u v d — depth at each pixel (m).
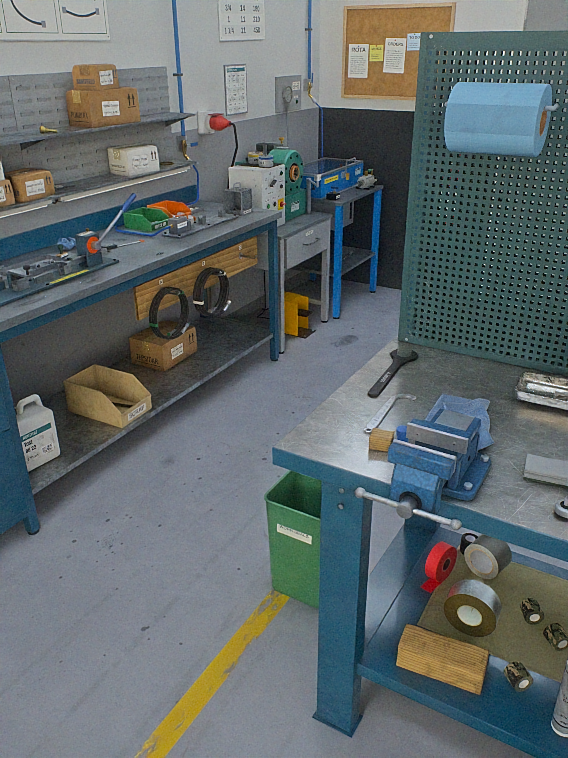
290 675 2.073
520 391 1.779
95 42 3.097
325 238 4.296
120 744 1.874
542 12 4.030
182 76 3.647
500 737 1.630
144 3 3.299
